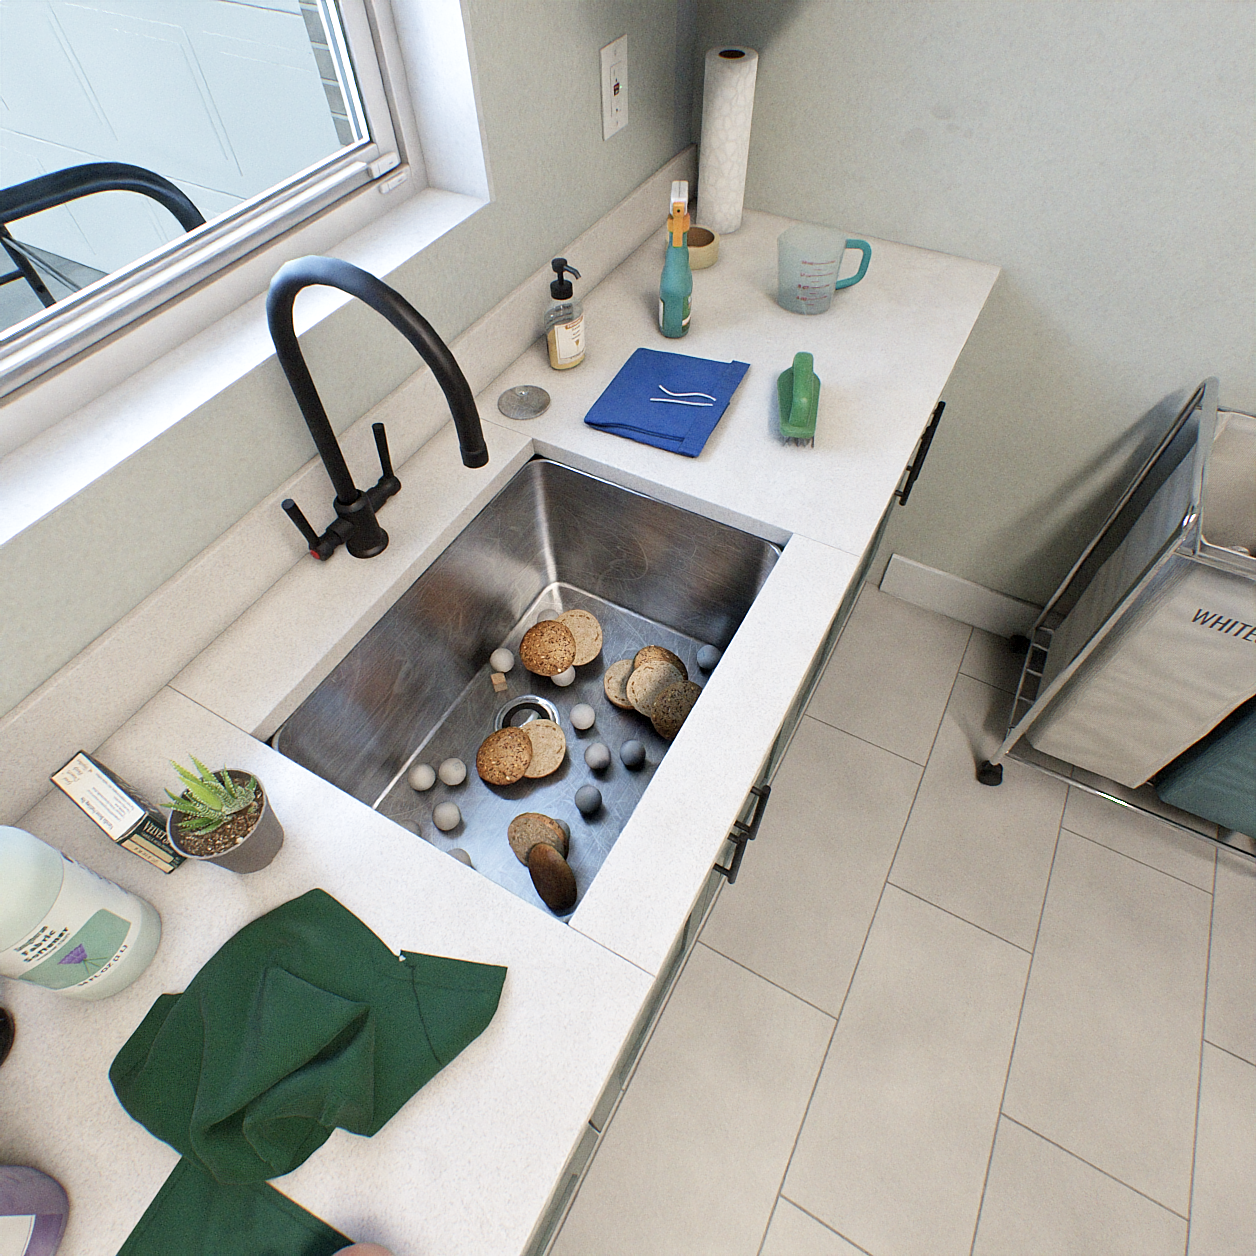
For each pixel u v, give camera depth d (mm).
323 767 933
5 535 655
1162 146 1140
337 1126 577
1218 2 1011
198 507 809
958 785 1719
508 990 643
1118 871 1593
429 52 921
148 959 656
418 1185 563
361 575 935
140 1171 572
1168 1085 1360
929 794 1708
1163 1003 1440
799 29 1262
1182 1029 1413
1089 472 1554
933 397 1130
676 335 1229
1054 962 1487
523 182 1079
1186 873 1588
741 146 1336
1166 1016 1426
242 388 801
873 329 1243
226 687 838
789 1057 1396
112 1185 567
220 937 674
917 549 1925
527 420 1114
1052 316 1380
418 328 617
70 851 726
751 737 787
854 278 1264
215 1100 571
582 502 1135
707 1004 1454
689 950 1515
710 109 1296
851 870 1606
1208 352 1299
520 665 1205
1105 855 1614
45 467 710
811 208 1457
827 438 1076
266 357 813
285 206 882
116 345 773
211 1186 565
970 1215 1253
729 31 1315
